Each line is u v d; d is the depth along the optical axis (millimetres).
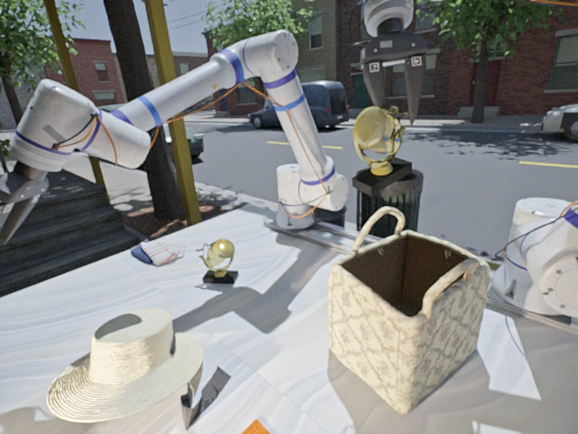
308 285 1109
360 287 653
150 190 3698
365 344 694
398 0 614
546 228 758
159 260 1304
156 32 1944
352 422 643
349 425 637
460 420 633
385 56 633
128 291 1145
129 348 660
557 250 670
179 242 1515
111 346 650
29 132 610
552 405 650
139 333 692
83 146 677
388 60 647
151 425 664
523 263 866
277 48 941
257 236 1523
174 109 925
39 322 1009
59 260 1950
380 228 2095
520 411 643
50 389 658
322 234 1499
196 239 1535
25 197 660
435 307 587
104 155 712
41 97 604
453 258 800
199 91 967
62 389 650
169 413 687
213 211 3959
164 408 698
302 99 1087
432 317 589
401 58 644
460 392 690
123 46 3076
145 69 3240
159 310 823
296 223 1484
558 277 652
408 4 622
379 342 646
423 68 625
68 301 1109
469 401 669
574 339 809
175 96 914
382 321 622
